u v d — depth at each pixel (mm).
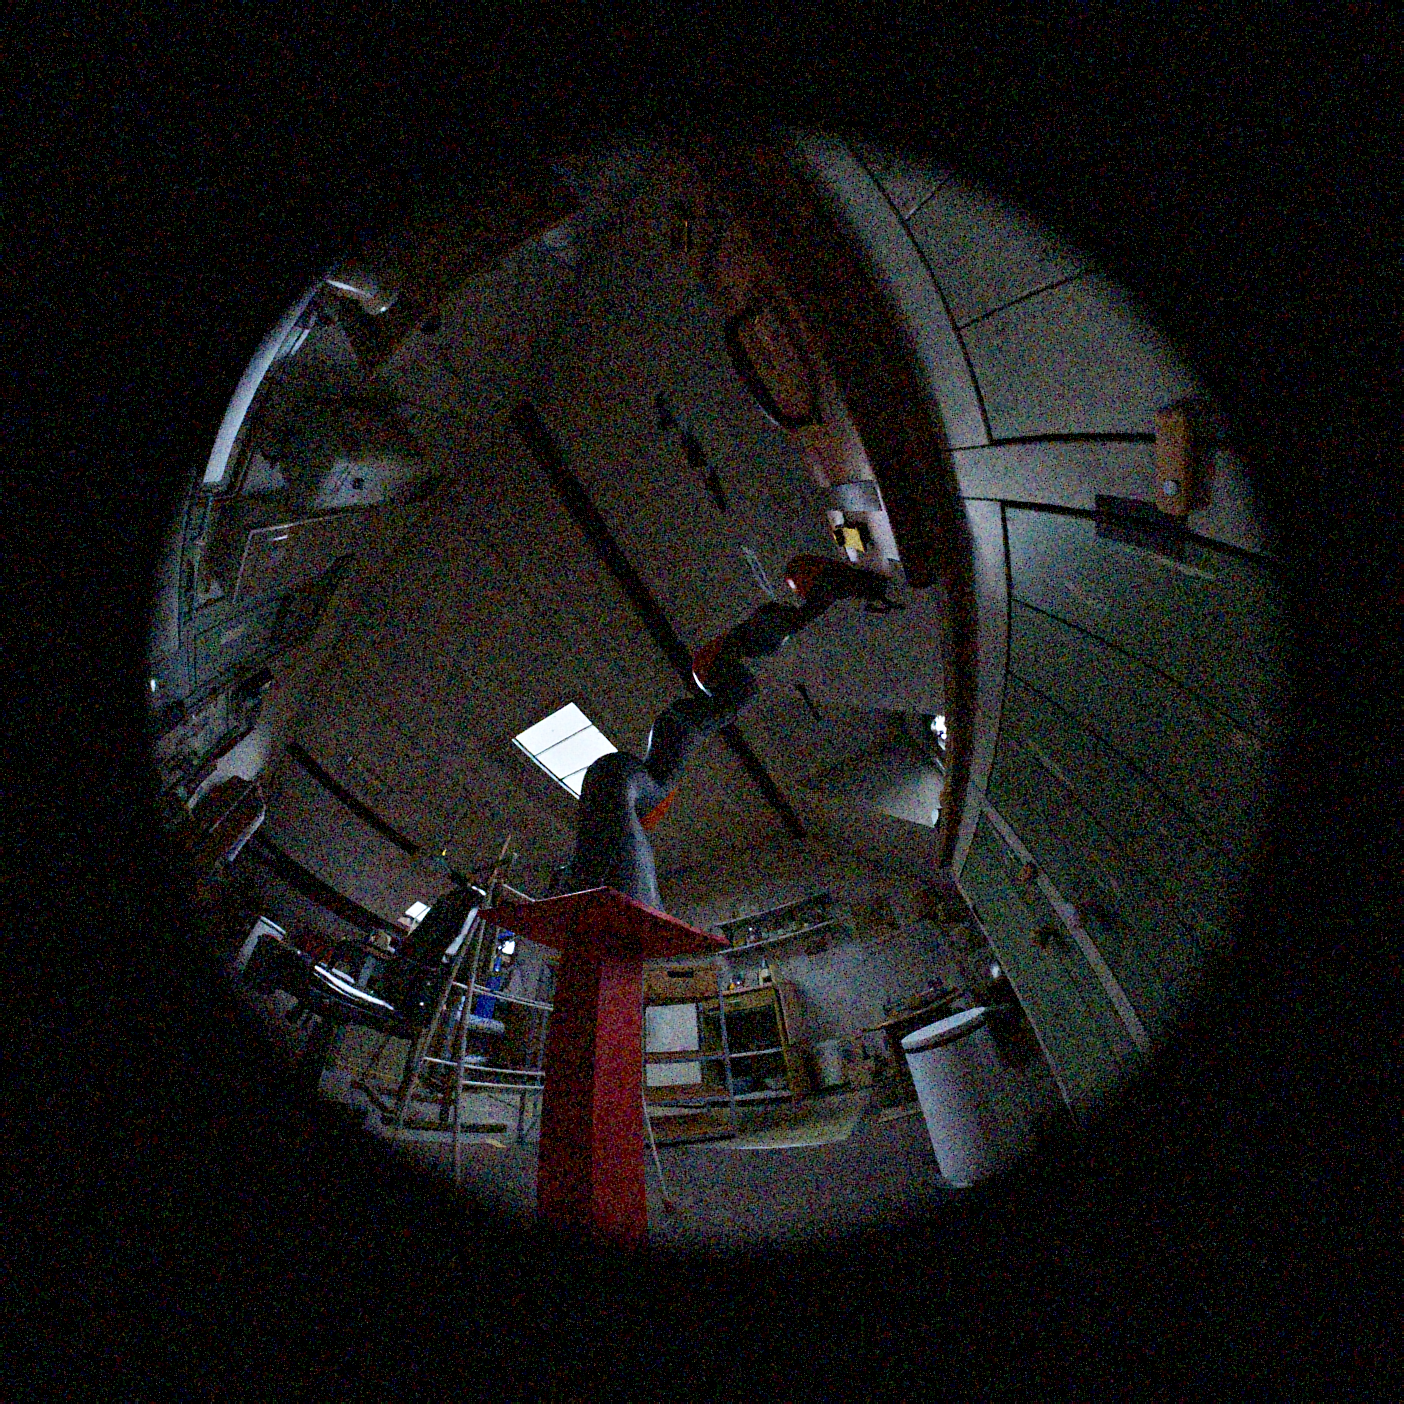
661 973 1355
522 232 190
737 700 848
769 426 708
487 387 799
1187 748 69
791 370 207
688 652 1928
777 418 228
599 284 511
